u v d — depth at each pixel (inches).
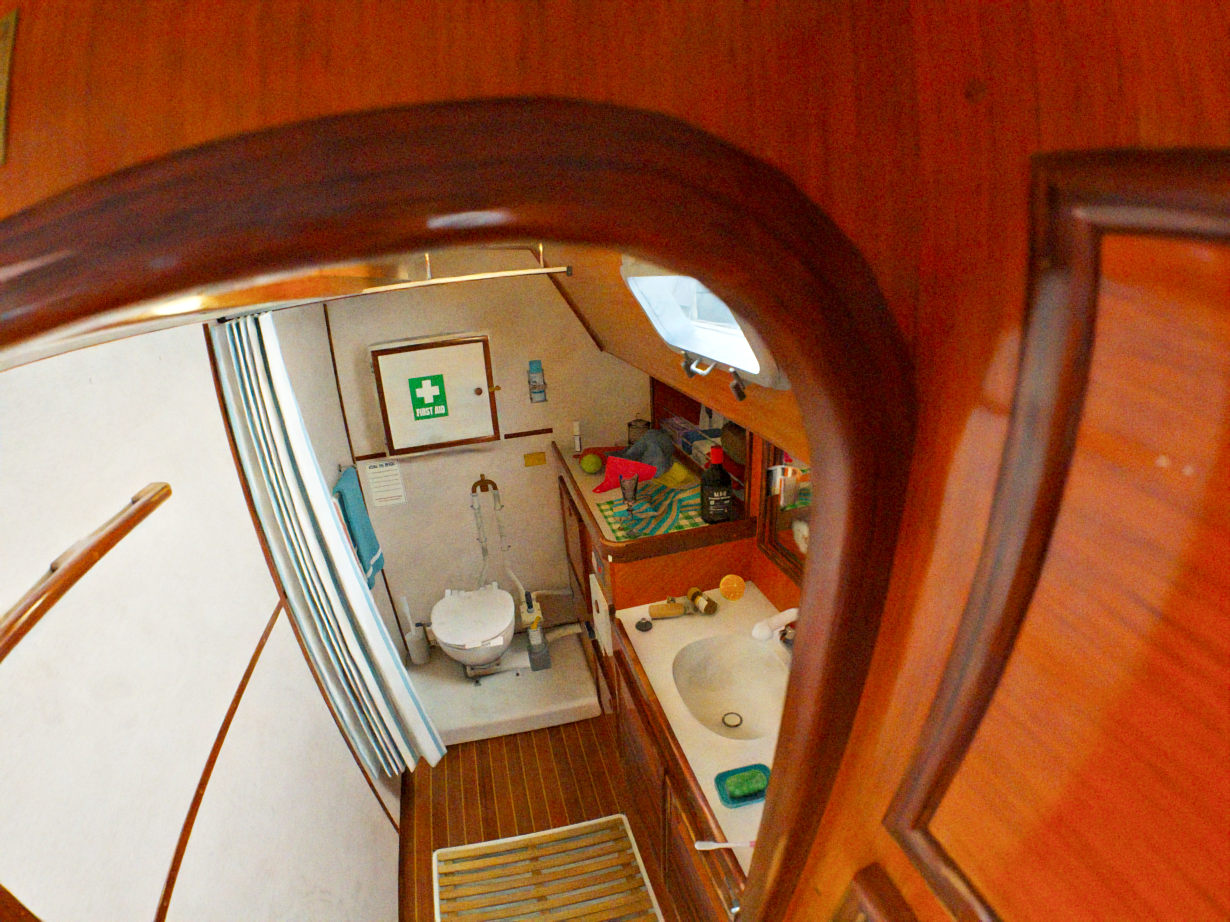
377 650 50.28
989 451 6.71
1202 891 2.66
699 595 57.98
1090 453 4.69
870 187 6.74
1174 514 3.71
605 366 84.67
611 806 66.43
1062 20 3.65
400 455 74.40
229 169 4.25
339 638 48.41
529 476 87.66
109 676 18.67
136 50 3.40
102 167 3.82
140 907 14.24
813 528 9.64
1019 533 5.58
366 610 48.95
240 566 36.80
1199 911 2.59
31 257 3.60
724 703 50.07
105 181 3.73
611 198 5.63
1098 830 4.34
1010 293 5.84
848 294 6.91
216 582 32.46
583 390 85.07
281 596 43.62
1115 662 4.43
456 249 5.79
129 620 21.51
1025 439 5.34
